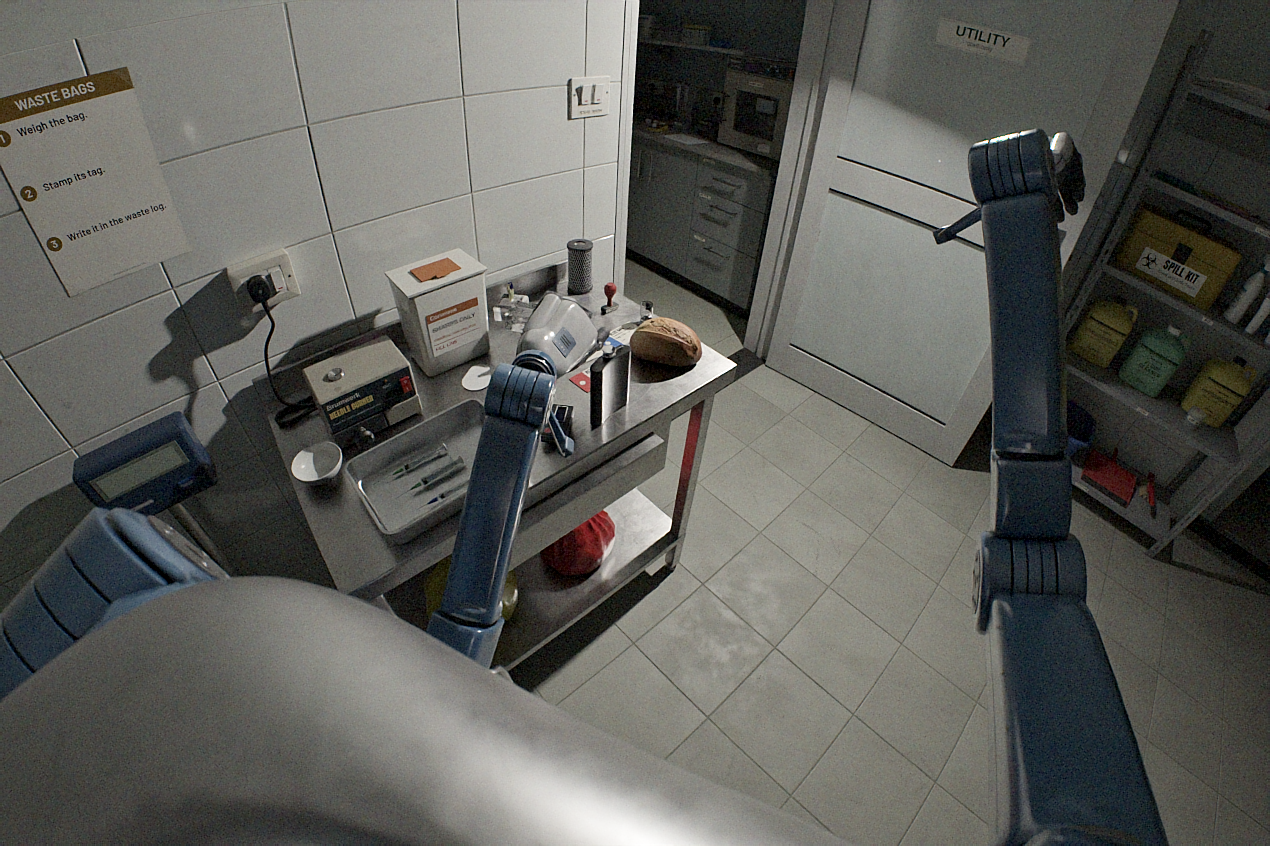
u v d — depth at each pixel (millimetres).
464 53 825
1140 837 162
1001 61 1234
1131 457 1889
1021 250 421
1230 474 1309
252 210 718
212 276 720
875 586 1574
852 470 1976
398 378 821
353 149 788
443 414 839
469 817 87
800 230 2008
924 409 2001
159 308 675
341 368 794
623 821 97
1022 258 422
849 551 1681
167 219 623
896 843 983
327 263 864
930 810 1038
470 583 601
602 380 840
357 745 94
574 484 864
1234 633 1338
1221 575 1547
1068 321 1634
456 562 602
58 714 77
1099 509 1843
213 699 91
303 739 91
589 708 1253
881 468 1992
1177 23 1160
